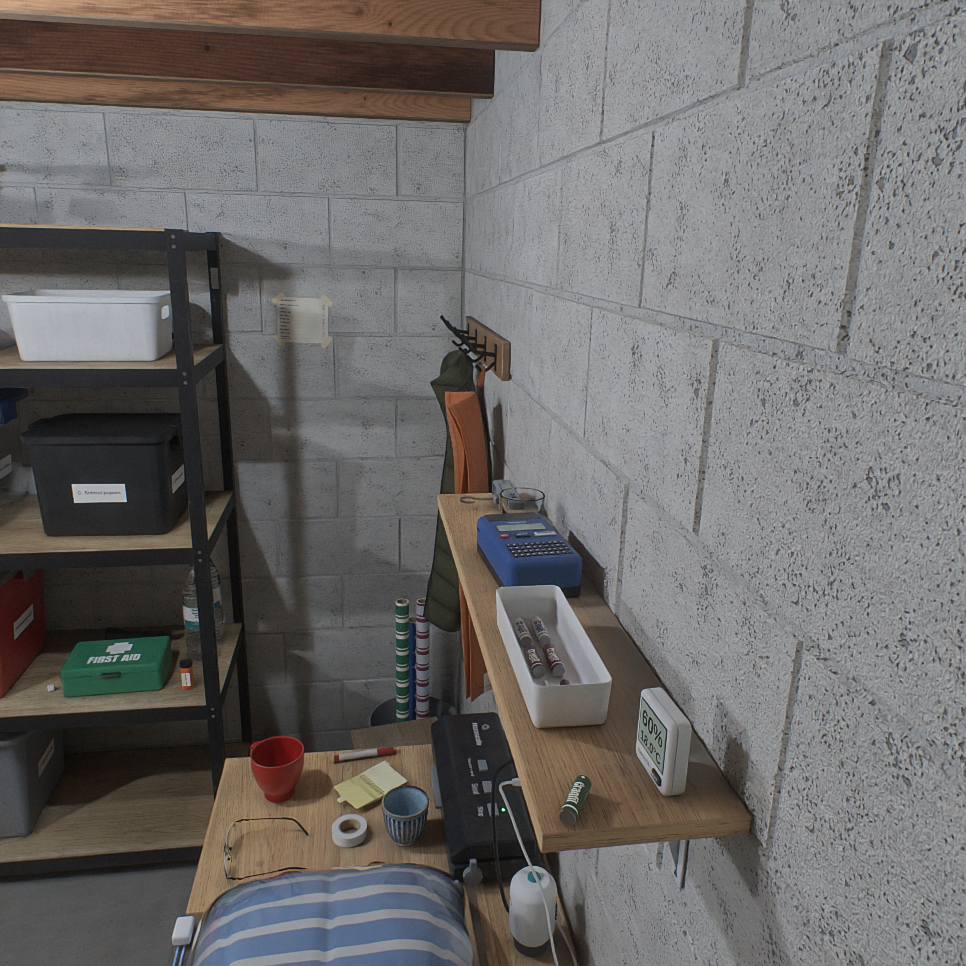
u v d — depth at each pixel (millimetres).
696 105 749
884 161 479
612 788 686
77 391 2350
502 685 842
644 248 890
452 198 2357
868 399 498
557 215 1266
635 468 926
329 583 2643
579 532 1173
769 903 636
